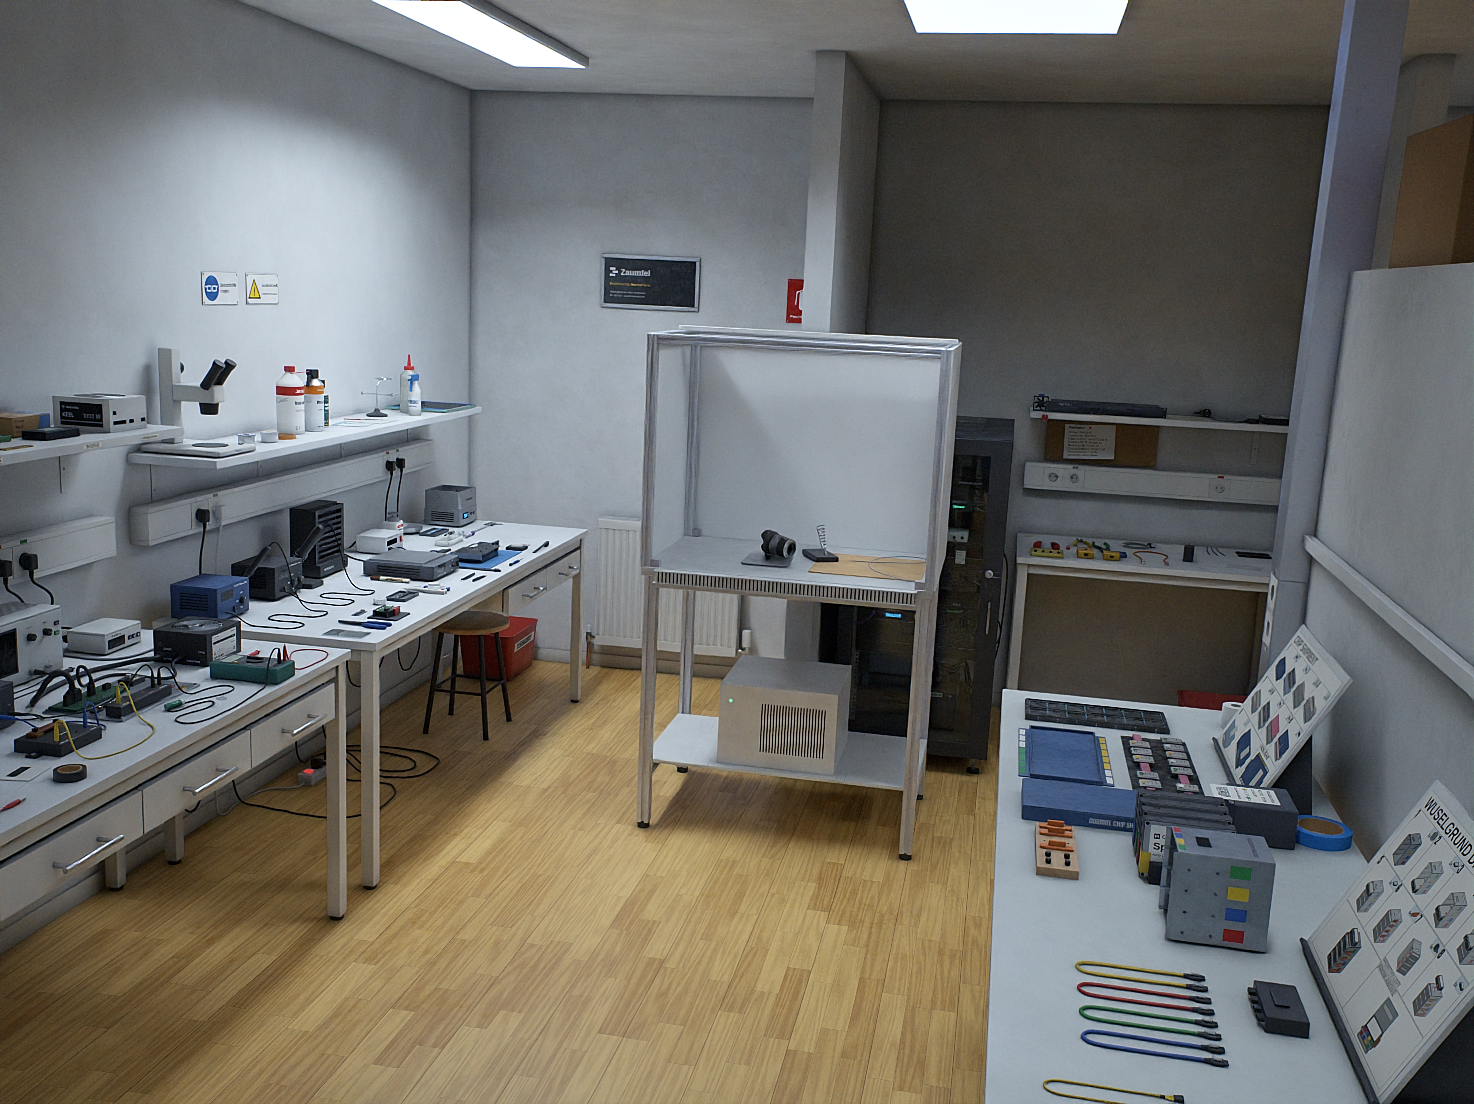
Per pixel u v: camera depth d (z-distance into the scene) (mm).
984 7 3724
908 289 5980
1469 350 2270
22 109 3498
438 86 5860
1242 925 2116
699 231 6112
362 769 4044
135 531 4039
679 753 4720
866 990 3660
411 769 5102
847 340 4815
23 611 3409
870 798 5030
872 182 5828
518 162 6216
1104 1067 1788
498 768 5159
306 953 3725
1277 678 2970
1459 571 2223
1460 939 1765
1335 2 3677
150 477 4119
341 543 4866
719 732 4622
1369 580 2747
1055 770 2877
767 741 4595
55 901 3855
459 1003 3505
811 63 5000
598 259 6224
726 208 6071
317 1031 3354
